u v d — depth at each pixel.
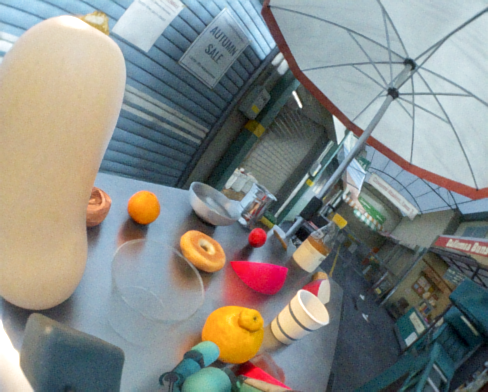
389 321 4.200
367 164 5.884
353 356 1.876
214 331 0.170
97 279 0.166
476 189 0.806
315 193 6.369
